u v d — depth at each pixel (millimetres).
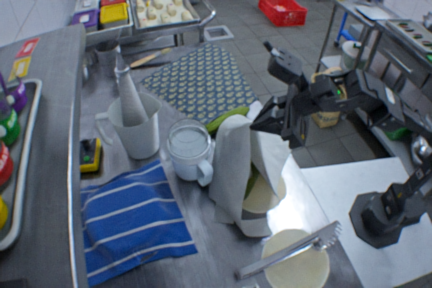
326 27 3153
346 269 546
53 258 201
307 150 1886
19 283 175
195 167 633
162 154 748
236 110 813
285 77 398
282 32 2984
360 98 377
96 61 1621
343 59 2230
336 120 2003
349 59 2162
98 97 897
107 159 732
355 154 1869
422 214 774
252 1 3564
